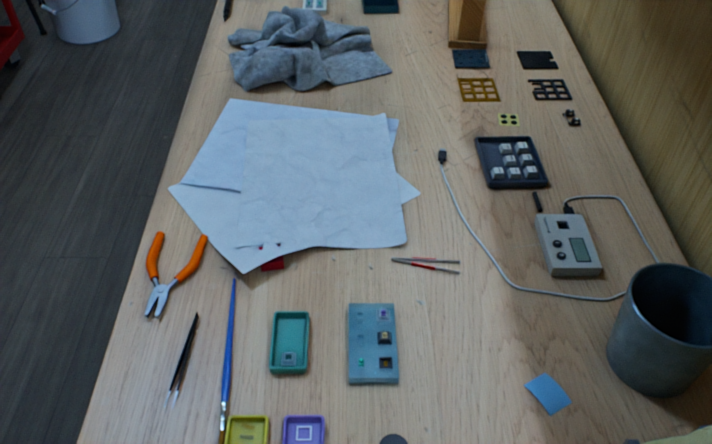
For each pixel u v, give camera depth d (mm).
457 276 757
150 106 2381
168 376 653
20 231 1904
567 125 980
